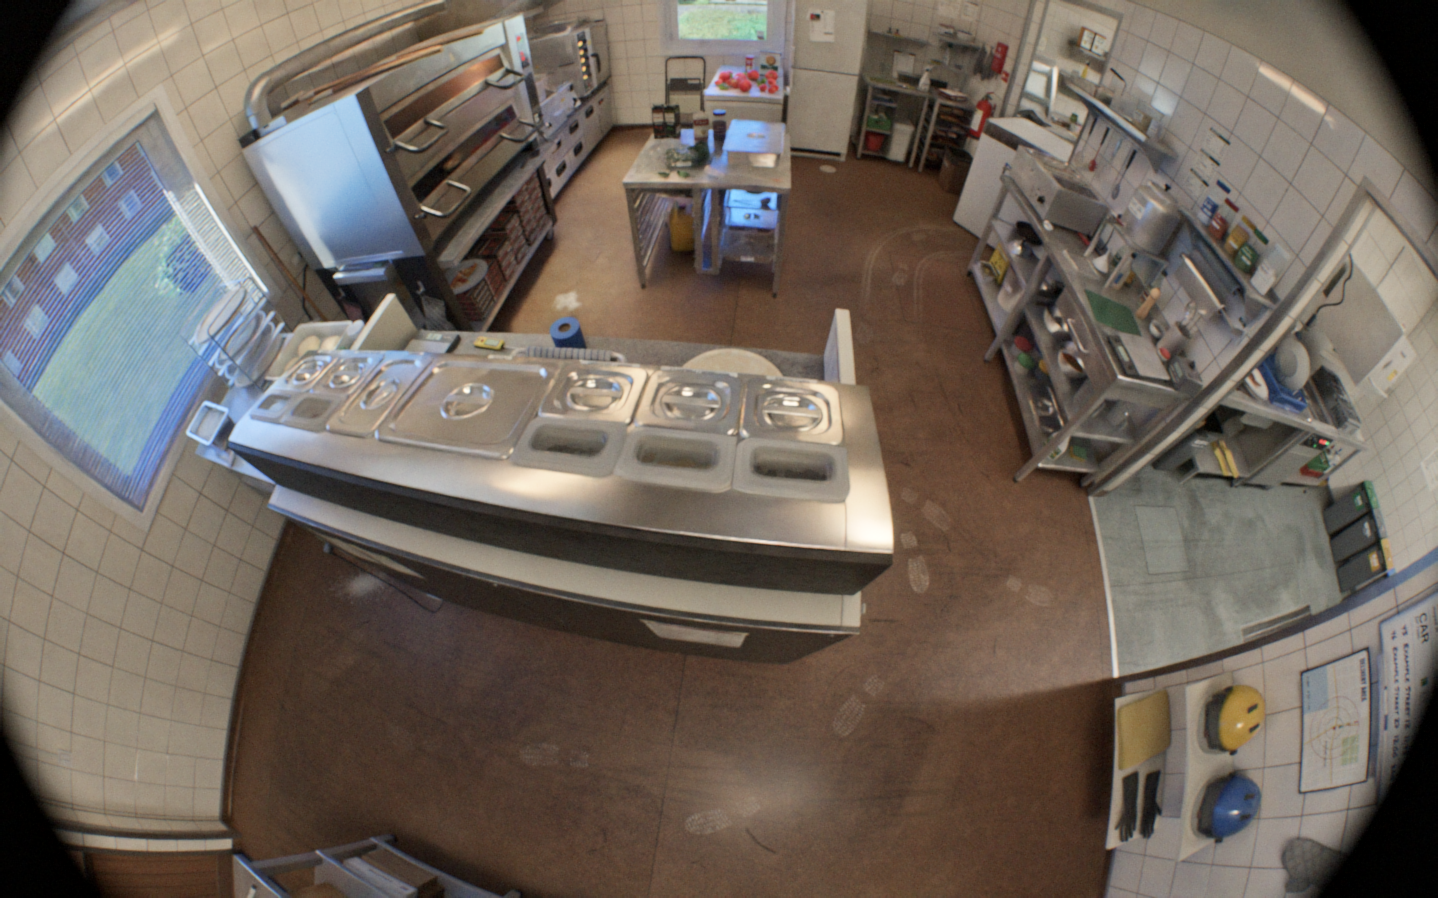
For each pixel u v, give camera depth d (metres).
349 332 1.337
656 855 1.214
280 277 1.666
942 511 1.963
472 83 1.859
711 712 1.541
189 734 0.893
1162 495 1.909
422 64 1.323
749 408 0.783
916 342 2.540
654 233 2.810
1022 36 2.111
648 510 0.641
